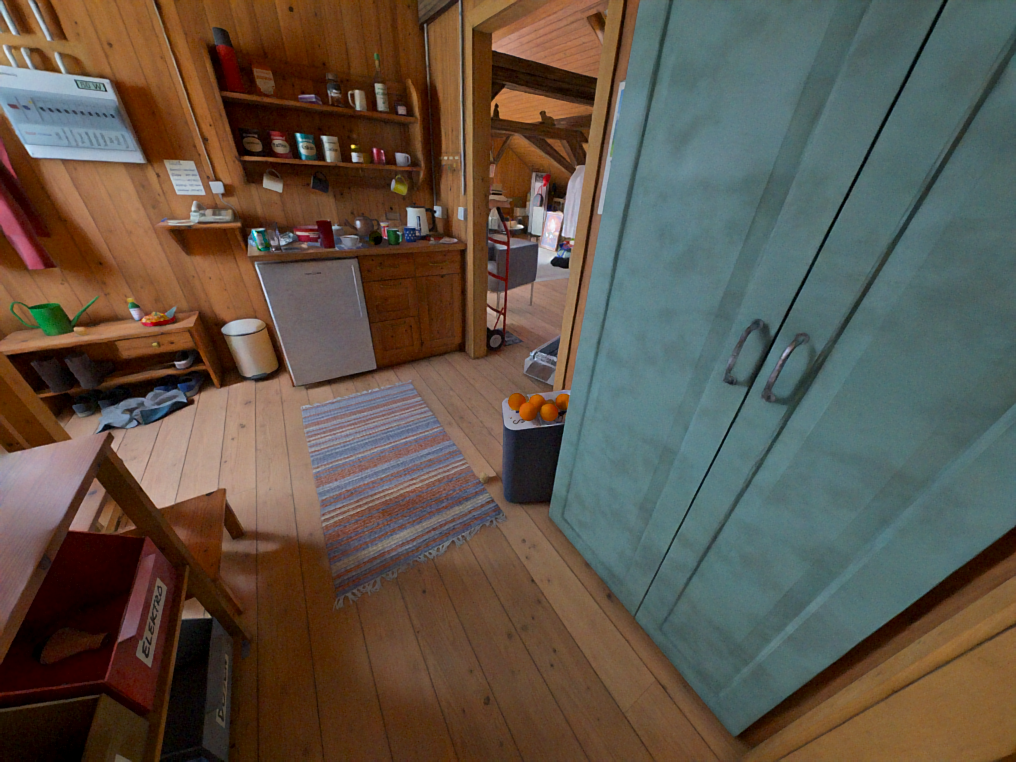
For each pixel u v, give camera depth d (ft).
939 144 1.407
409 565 4.326
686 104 2.167
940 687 1.597
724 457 2.517
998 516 1.511
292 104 6.193
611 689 3.369
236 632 3.369
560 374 6.097
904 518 1.777
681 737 3.100
